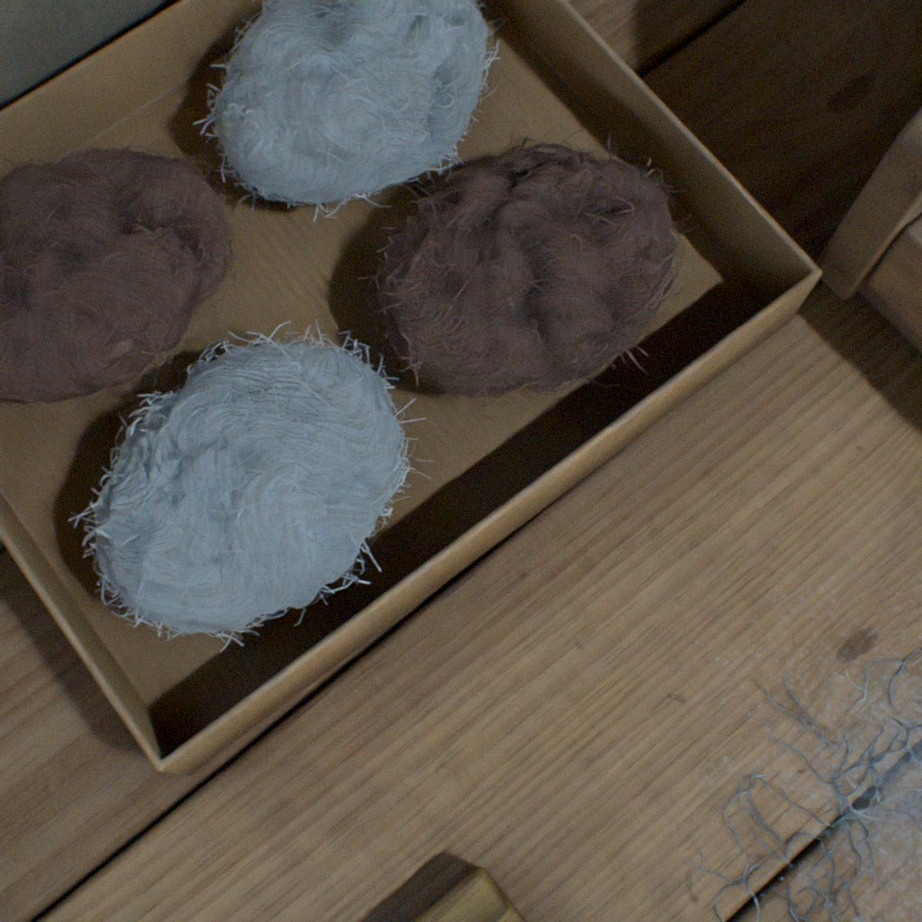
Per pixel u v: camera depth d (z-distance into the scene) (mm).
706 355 435
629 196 453
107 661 427
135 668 444
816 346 484
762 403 477
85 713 443
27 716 442
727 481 468
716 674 446
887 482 467
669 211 452
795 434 473
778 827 430
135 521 415
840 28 529
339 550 419
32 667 448
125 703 404
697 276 490
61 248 432
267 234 496
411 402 434
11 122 471
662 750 438
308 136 453
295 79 458
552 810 432
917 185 394
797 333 486
